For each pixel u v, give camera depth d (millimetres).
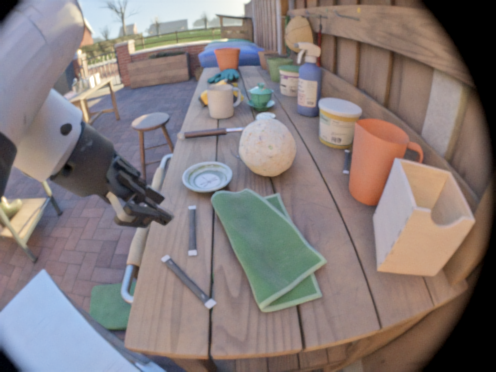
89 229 1511
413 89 405
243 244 343
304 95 708
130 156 2255
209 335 266
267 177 501
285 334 250
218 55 1303
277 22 1629
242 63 1667
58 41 105
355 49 638
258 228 382
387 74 501
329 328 246
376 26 422
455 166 303
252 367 601
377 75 552
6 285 1073
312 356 601
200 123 742
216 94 705
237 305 290
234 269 336
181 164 563
